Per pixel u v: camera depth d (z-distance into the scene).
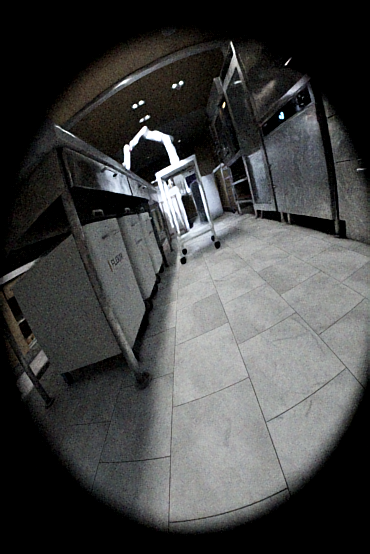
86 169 0.572
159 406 0.560
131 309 0.858
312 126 0.761
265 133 1.302
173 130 4.759
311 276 0.763
